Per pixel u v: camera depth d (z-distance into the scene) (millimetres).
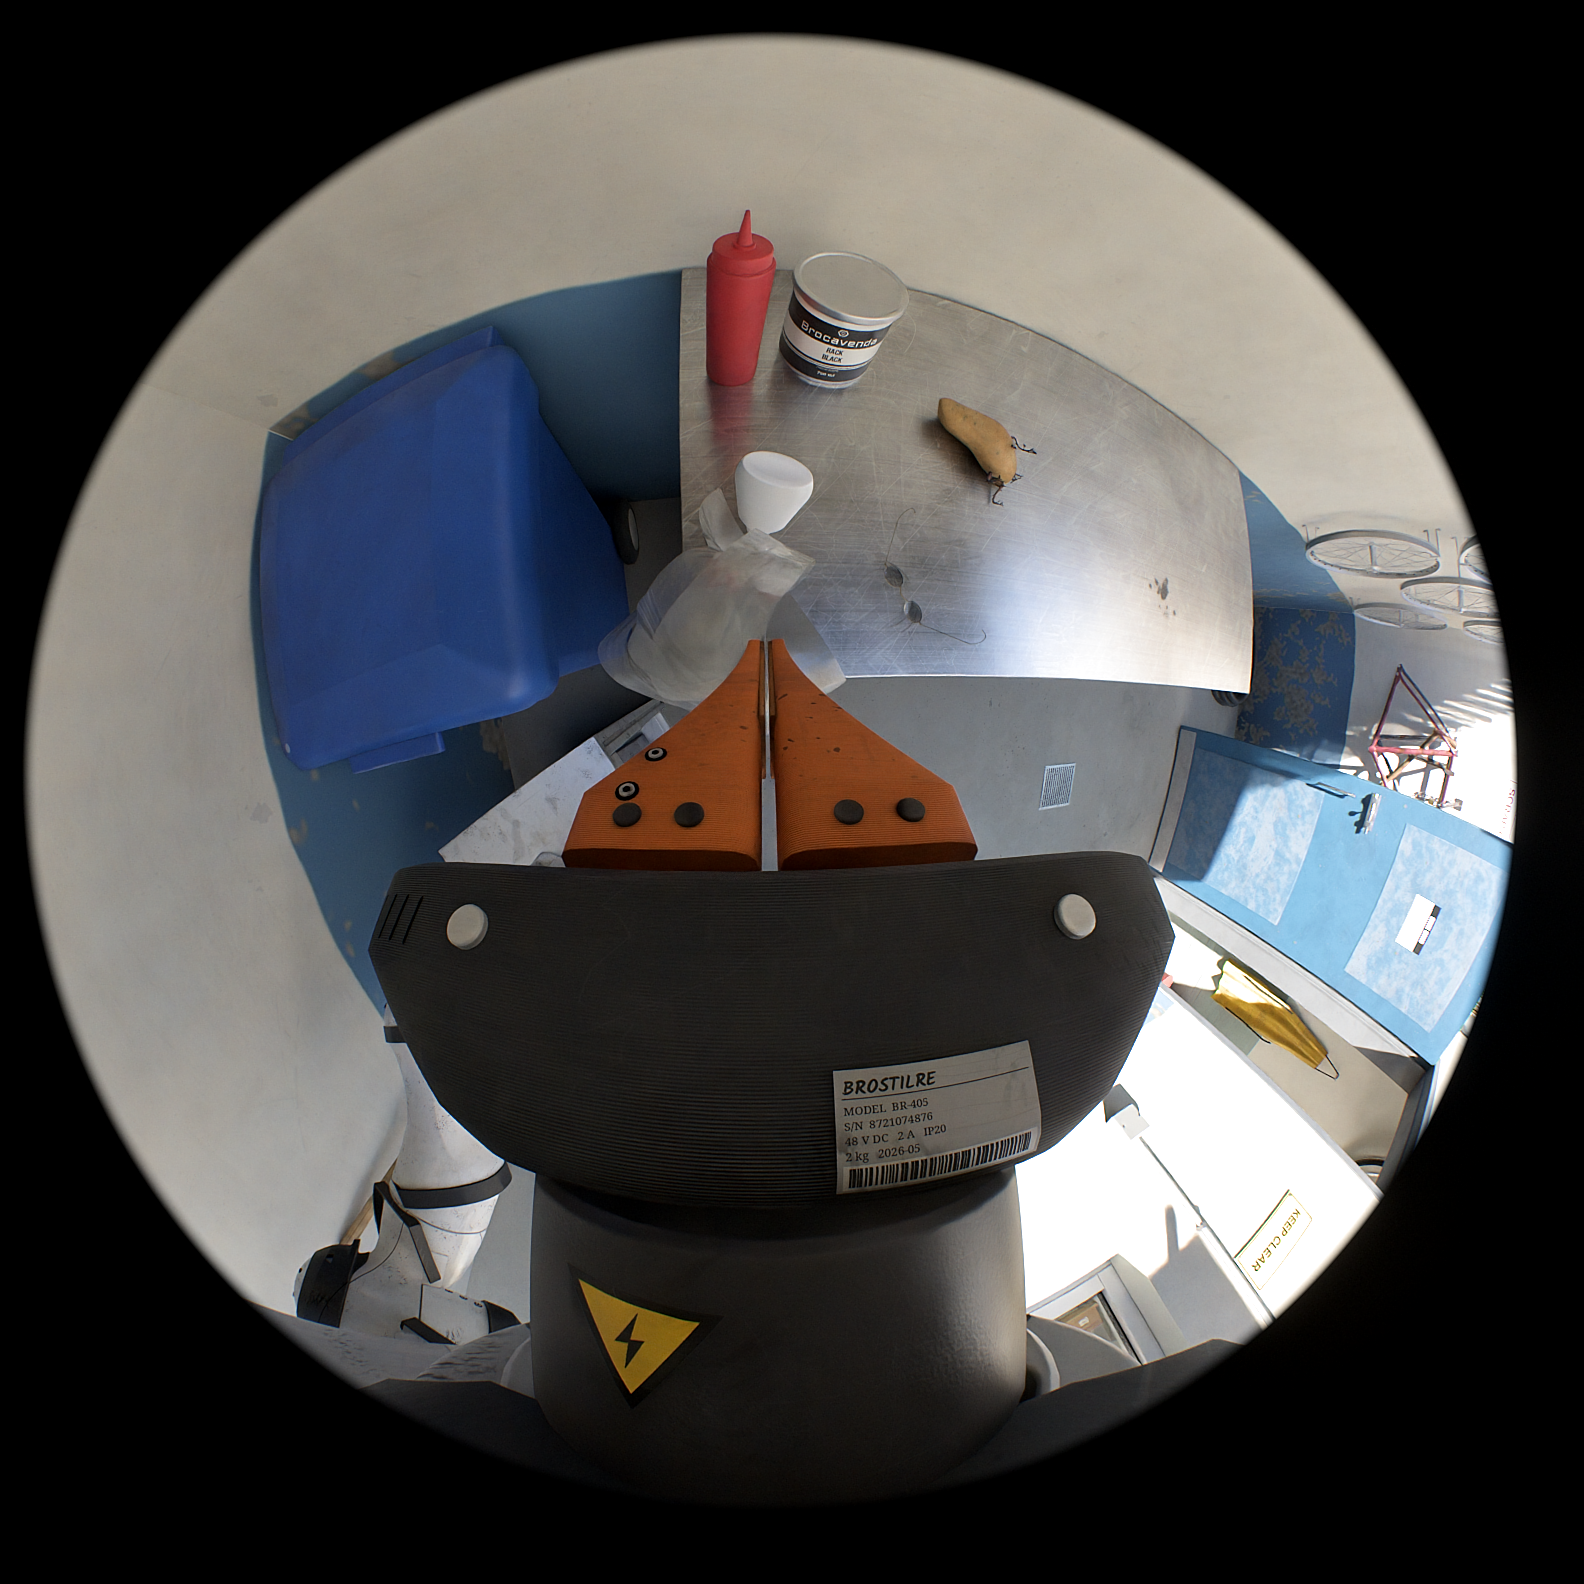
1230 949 1127
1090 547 388
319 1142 208
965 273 218
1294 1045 639
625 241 179
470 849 572
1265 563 726
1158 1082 641
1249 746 1090
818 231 187
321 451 208
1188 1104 522
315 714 305
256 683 295
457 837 563
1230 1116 401
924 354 300
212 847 209
